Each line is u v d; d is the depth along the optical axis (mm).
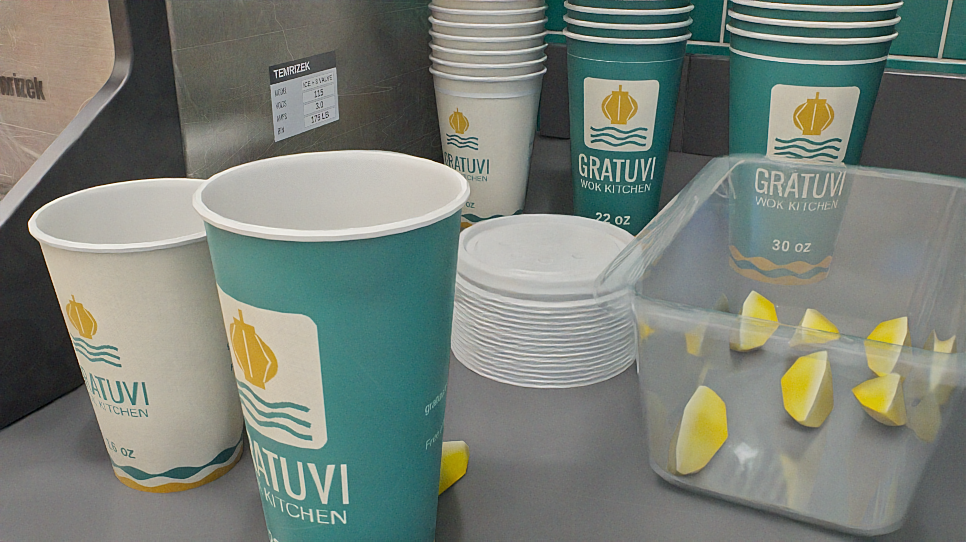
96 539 387
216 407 411
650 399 496
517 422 474
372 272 280
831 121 587
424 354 307
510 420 476
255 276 282
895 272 664
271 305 285
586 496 416
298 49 625
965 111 835
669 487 423
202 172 562
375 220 357
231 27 563
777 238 628
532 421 475
